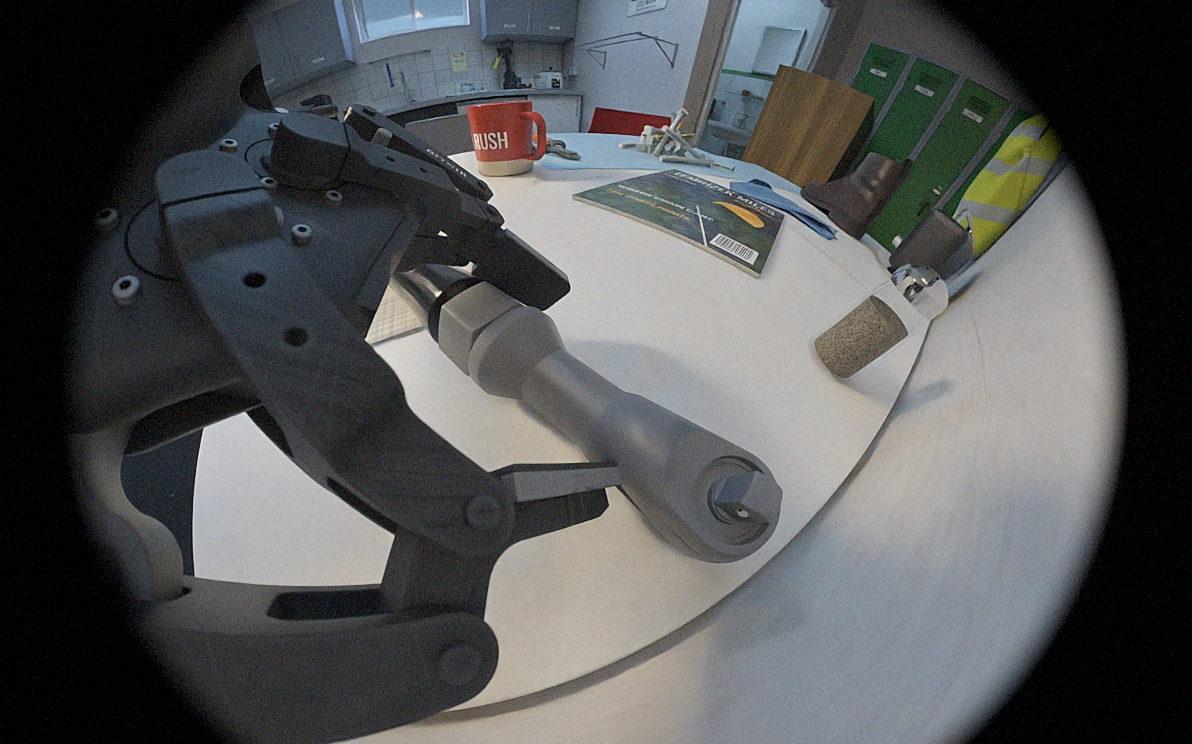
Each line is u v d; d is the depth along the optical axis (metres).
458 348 0.083
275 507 0.064
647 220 0.194
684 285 0.156
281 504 0.065
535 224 0.184
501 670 0.052
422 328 0.120
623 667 0.064
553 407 0.075
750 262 0.177
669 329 0.133
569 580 0.072
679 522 0.057
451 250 0.075
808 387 0.122
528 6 0.681
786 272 0.189
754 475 0.052
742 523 0.059
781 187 0.440
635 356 0.121
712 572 0.075
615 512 0.085
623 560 0.076
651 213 0.204
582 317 0.132
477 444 0.093
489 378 0.078
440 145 0.506
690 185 0.279
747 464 0.067
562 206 0.207
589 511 0.053
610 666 0.067
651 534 0.081
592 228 0.186
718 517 0.058
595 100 1.375
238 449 0.070
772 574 0.081
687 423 0.069
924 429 0.085
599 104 1.370
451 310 0.079
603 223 0.193
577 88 1.443
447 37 0.806
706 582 0.073
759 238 0.209
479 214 0.064
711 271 0.169
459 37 0.845
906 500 0.059
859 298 0.194
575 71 1.293
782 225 0.264
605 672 0.063
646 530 0.082
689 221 0.204
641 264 0.164
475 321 0.077
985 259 0.194
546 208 0.203
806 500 0.089
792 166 0.759
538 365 0.077
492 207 0.070
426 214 0.051
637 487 0.062
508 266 0.085
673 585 0.072
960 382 0.081
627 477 0.064
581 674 0.054
